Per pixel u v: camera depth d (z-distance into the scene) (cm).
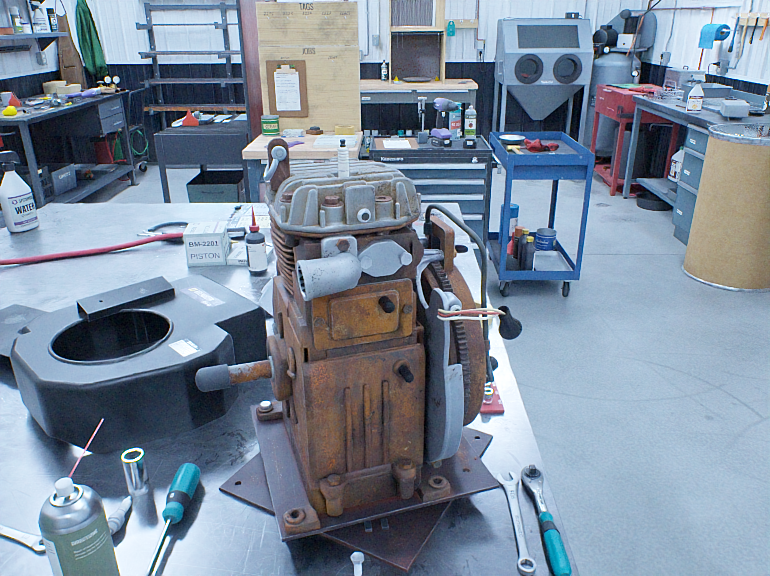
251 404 111.9
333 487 77.3
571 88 627.2
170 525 83.3
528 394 275.9
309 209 66.5
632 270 408.8
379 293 71.2
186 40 672.3
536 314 349.6
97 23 668.0
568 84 622.4
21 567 79.0
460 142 348.3
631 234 475.7
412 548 80.6
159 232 201.8
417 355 76.4
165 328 134.8
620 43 624.9
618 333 328.1
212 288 128.2
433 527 83.9
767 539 198.9
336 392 74.5
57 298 154.8
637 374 290.6
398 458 81.5
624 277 398.0
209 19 664.6
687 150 436.6
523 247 362.5
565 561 76.6
